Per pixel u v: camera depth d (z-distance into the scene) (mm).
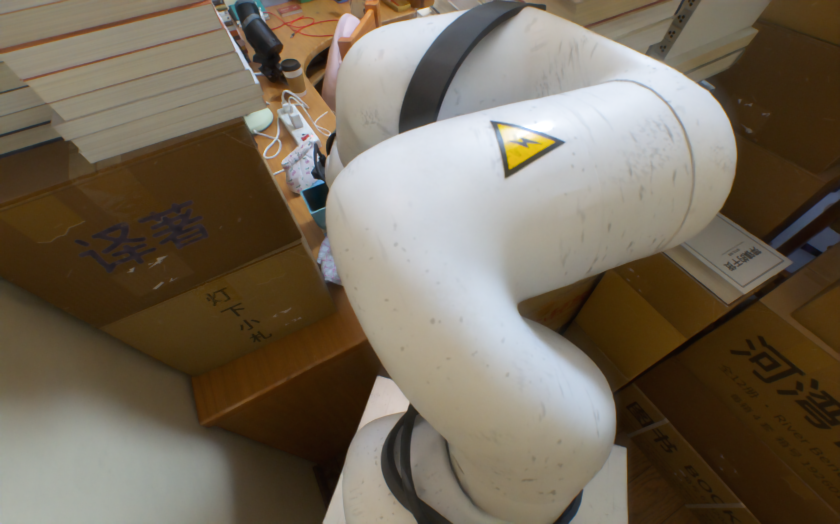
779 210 664
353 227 111
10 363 364
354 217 111
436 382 106
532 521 194
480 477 166
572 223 123
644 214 132
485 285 111
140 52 319
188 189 412
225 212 458
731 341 756
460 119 132
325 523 545
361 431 246
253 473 764
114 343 532
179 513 495
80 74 309
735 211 731
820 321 608
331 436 1088
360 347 723
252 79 375
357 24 1320
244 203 462
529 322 159
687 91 137
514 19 199
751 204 700
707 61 522
